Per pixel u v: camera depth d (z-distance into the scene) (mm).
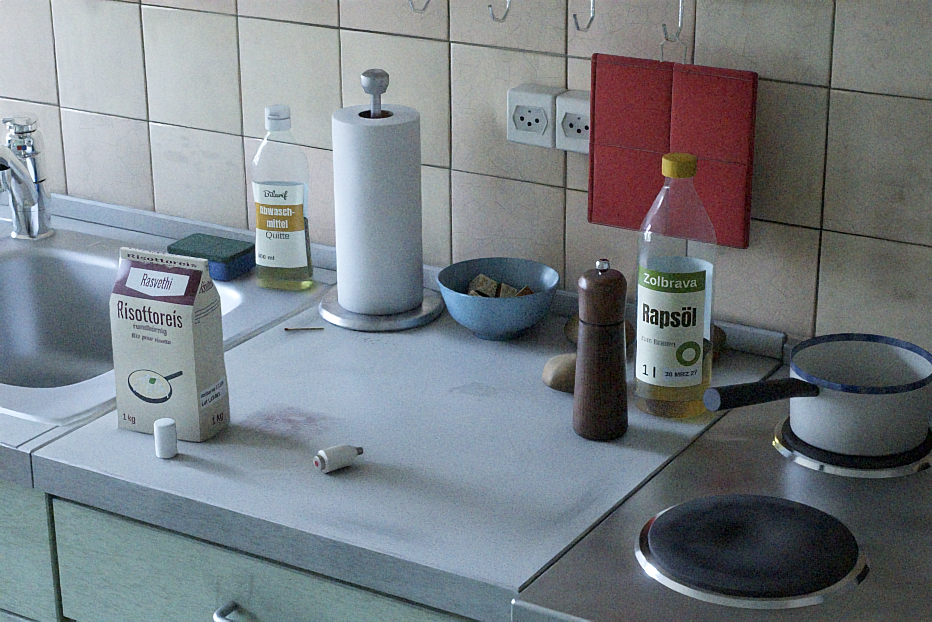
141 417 1856
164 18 2345
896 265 1935
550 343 2083
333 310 2152
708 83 1922
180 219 2426
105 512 1828
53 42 2457
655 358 1862
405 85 2186
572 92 2051
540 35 2071
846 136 1920
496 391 1955
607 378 1811
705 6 1957
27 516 1884
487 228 2187
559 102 2038
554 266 2155
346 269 2133
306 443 1837
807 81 1924
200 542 1768
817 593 1538
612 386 1815
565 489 1735
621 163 2002
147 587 1823
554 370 1933
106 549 1837
